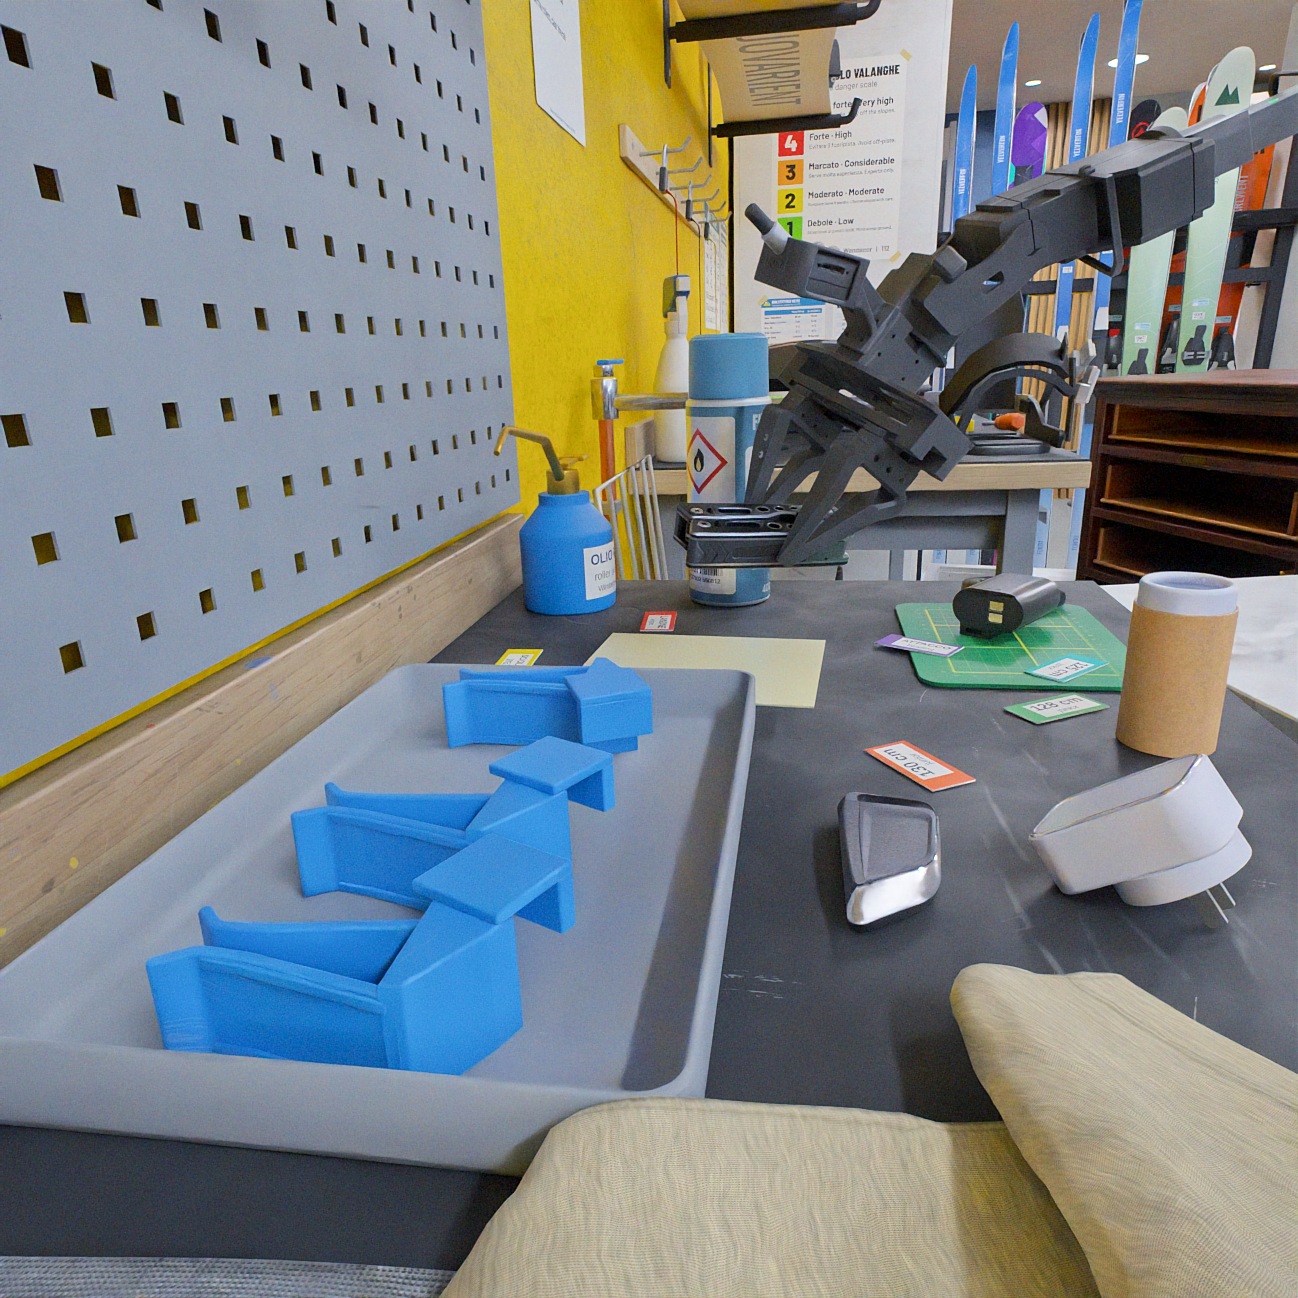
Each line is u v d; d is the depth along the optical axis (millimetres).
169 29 368
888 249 2983
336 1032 246
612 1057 259
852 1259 196
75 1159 239
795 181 2967
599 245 1183
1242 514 1724
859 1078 254
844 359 532
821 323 3083
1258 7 4173
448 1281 201
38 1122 244
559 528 699
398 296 571
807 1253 194
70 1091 238
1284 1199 194
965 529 1421
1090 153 5660
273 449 439
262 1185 229
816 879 348
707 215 1965
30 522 304
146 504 356
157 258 361
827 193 2962
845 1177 209
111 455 338
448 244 649
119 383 342
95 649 332
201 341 387
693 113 2101
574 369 1066
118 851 341
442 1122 222
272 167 437
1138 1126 194
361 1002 236
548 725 460
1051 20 4177
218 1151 239
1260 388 1525
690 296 2108
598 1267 181
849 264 482
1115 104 2882
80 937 291
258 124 426
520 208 858
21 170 300
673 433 1407
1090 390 1300
